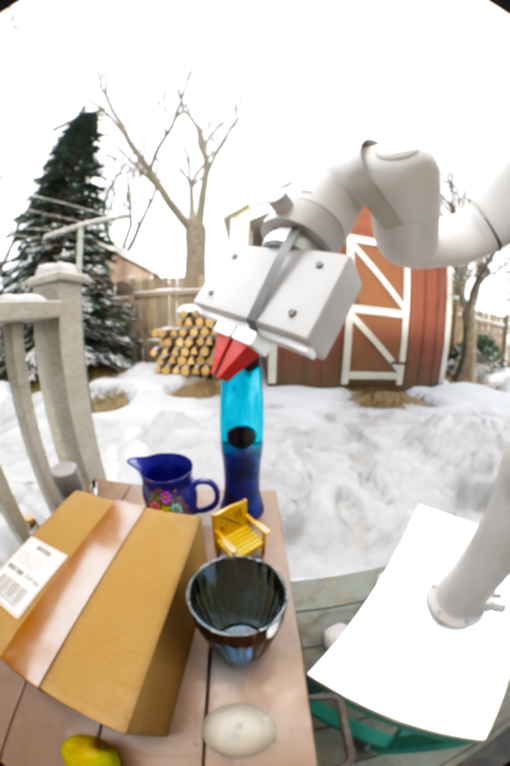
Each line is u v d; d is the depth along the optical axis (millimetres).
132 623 139
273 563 346
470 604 187
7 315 273
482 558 192
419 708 87
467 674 102
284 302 177
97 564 191
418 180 127
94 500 289
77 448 506
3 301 259
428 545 374
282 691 145
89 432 558
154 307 4652
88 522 247
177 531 259
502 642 117
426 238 181
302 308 167
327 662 198
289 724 101
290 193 187
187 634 194
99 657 98
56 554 185
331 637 488
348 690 149
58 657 82
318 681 172
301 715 111
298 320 165
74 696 54
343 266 158
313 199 175
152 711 80
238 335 199
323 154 184
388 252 222
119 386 2807
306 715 110
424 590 279
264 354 205
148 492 375
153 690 96
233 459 410
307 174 184
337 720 181
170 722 92
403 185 136
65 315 447
